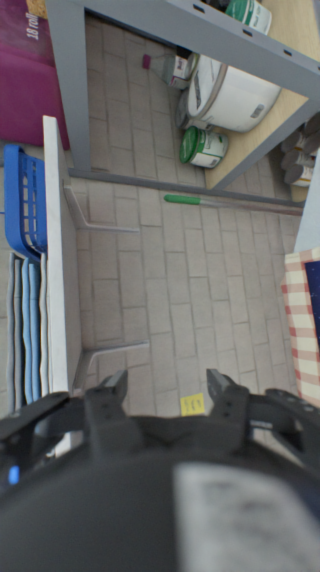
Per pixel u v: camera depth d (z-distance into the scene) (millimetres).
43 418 81
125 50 681
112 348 535
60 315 278
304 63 310
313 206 433
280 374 732
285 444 84
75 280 460
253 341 710
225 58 291
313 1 348
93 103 618
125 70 671
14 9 325
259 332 724
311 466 72
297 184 748
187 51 725
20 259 328
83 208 568
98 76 635
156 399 570
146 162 654
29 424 74
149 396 565
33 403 88
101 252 570
